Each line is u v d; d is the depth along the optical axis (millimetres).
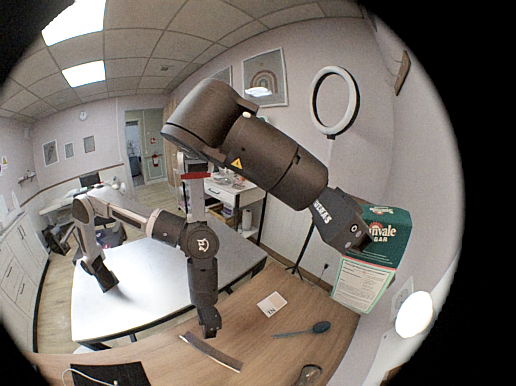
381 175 483
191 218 527
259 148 99
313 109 560
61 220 1581
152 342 236
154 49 844
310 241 1074
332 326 225
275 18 381
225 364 193
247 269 506
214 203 1857
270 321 304
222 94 99
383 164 452
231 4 286
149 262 523
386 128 349
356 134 557
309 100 550
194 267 219
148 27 452
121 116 2159
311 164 97
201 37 770
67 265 1092
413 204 143
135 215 216
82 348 212
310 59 532
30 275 434
